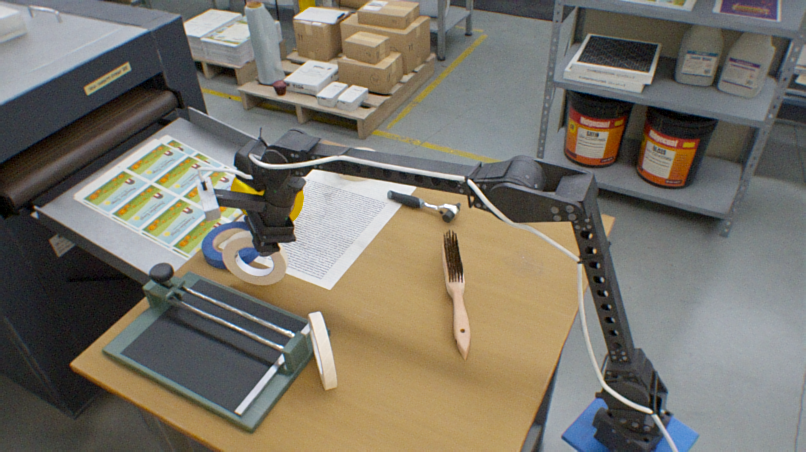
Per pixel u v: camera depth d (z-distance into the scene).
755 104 2.356
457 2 4.977
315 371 1.035
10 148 1.469
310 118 3.566
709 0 2.271
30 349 1.678
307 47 3.859
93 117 1.732
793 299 2.318
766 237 2.602
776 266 2.462
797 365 2.079
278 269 1.169
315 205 1.399
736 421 1.925
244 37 3.886
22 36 1.762
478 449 0.910
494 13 4.768
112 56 1.656
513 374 1.014
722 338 2.188
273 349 1.052
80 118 1.731
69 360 1.812
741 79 2.368
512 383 1.000
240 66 3.859
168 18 1.812
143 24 1.787
